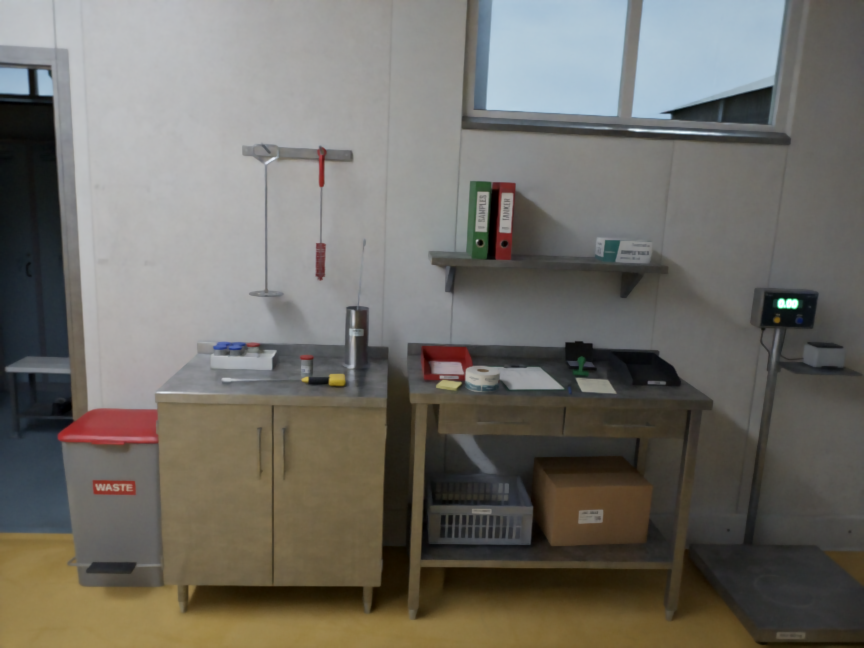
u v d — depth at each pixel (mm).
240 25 2710
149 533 2712
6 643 2409
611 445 3156
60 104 2727
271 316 2947
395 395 3049
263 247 2887
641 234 2969
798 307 2917
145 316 2917
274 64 2746
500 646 2510
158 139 2778
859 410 3192
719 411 3153
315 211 2870
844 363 2957
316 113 2793
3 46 2674
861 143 2944
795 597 2741
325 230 2888
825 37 2848
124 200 2817
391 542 3168
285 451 2452
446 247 2931
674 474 3203
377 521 2527
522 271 2971
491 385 2461
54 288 4934
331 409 2431
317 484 2484
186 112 2763
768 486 3244
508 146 2862
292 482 2477
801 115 2906
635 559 2649
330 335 2979
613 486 2700
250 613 2634
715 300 3047
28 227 4839
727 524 3251
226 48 2724
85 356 2936
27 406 4755
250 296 2925
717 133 2900
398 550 3128
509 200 2672
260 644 2463
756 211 2977
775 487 3247
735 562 2981
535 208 2920
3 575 2804
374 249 2916
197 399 2381
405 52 2765
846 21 2840
